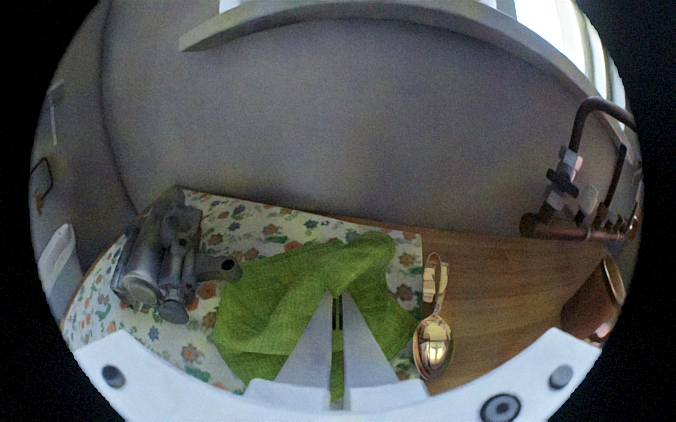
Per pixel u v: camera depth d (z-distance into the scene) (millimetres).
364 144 209
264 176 267
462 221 230
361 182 237
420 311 146
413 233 237
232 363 94
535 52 63
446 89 153
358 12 115
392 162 213
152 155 320
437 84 153
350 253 135
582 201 80
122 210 506
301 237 231
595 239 71
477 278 168
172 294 111
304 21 139
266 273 182
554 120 113
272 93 197
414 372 97
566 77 55
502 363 76
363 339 58
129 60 175
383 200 243
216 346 101
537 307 108
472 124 163
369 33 140
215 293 154
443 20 96
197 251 174
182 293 121
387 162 214
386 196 239
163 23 134
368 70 163
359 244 145
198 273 135
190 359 88
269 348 92
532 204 181
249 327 116
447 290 162
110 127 330
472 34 102
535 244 192
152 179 376
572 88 62
